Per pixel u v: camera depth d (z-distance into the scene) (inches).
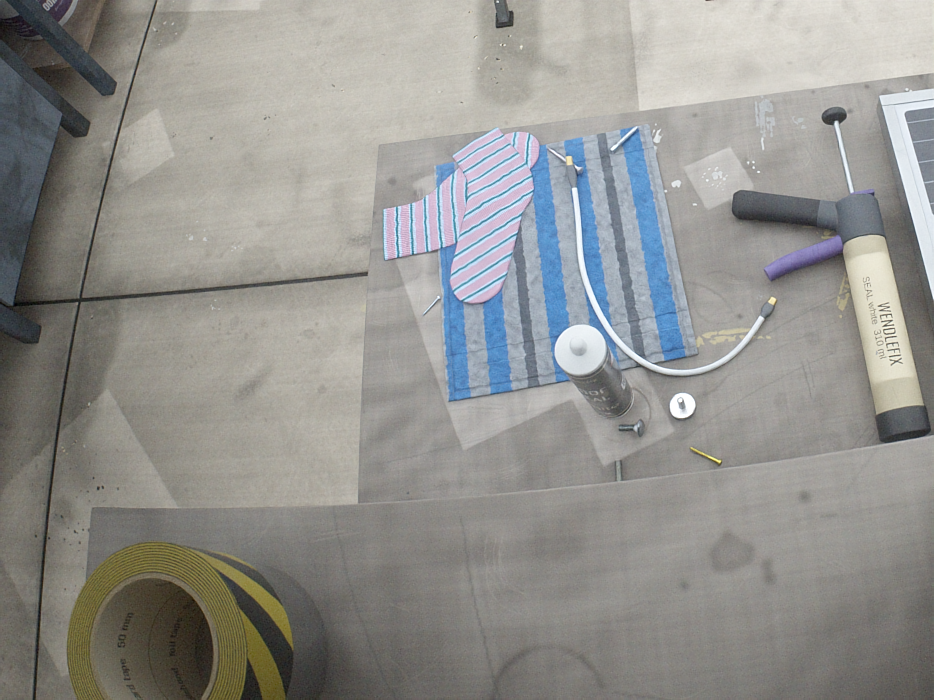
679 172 43.73
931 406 36.68
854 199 39.97
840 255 40.85
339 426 69.56
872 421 36.48
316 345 73.64
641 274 40.60
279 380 71.88
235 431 69.31
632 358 38.22
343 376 72.02
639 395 37.62
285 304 75.88
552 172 43.84
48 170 85.05
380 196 43.70
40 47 86.12
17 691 55.39
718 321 39.36
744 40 89.99
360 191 82.17
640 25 91.71
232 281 77.28
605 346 30.62
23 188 74.81
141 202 82.40
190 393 71.22
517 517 18.67
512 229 42.02
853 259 38.76
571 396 37.71
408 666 16.84
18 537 63.11
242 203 81.93
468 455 36.37
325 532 18.50
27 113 76.80
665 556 18.11
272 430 69.38
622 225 42.05
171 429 69.34
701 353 38.57
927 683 16.30
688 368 38.21
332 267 77.82
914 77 46.21
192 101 89.20
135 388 71.44
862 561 17.83
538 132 45.41
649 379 38.01
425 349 39.12
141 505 65.45
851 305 39.46
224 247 79.29
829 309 39.41
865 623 17.10
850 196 40.12
